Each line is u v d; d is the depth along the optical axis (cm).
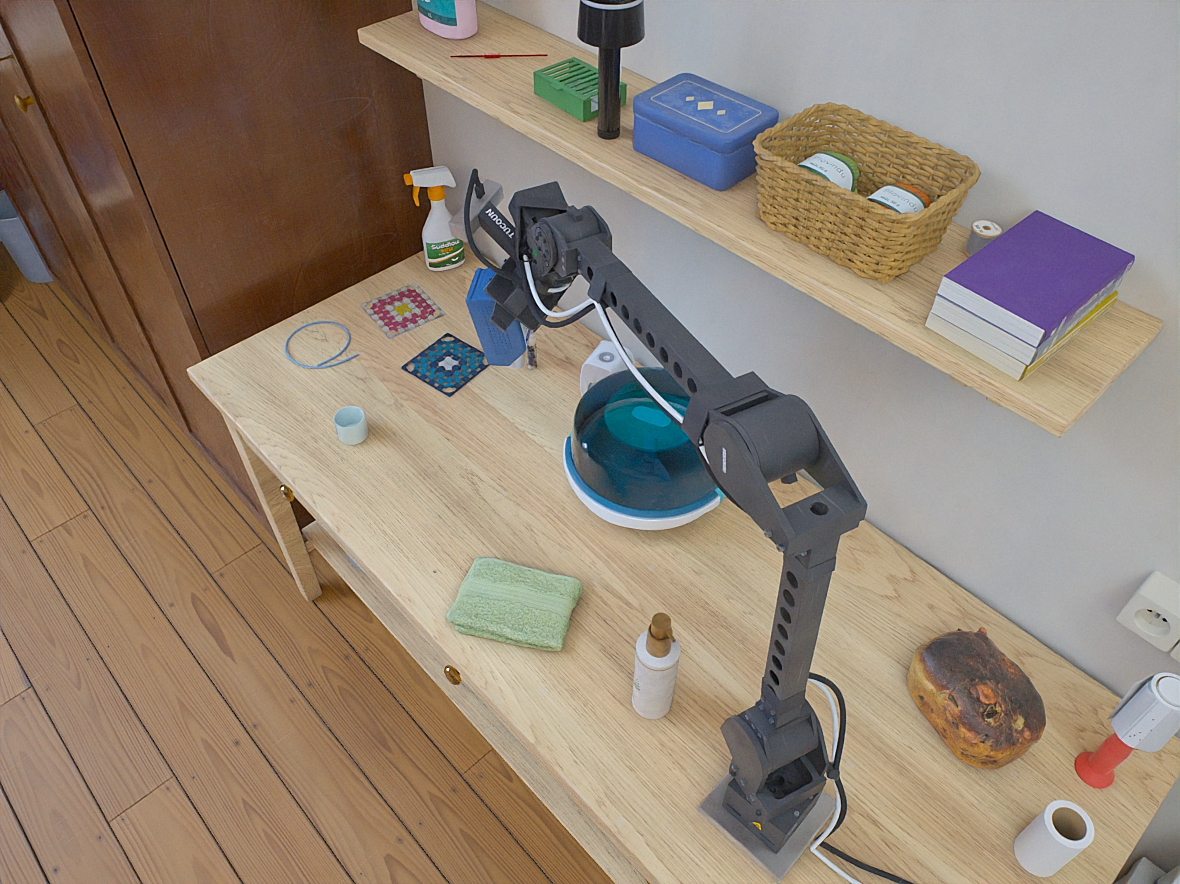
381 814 186.5
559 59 136.5
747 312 142.4
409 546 140.5
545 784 169.2
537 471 151.0
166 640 214.5
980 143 99.7
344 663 210.3
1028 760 116.8
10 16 156.2
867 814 112.2
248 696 204.6
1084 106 89.6
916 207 98.0
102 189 171.1
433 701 203.8
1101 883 106.4
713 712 121.5
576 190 159.5
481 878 177.9
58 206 219.3
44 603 221.5
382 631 216.1
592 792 114.2
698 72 124.8
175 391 228.1
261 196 168.0
